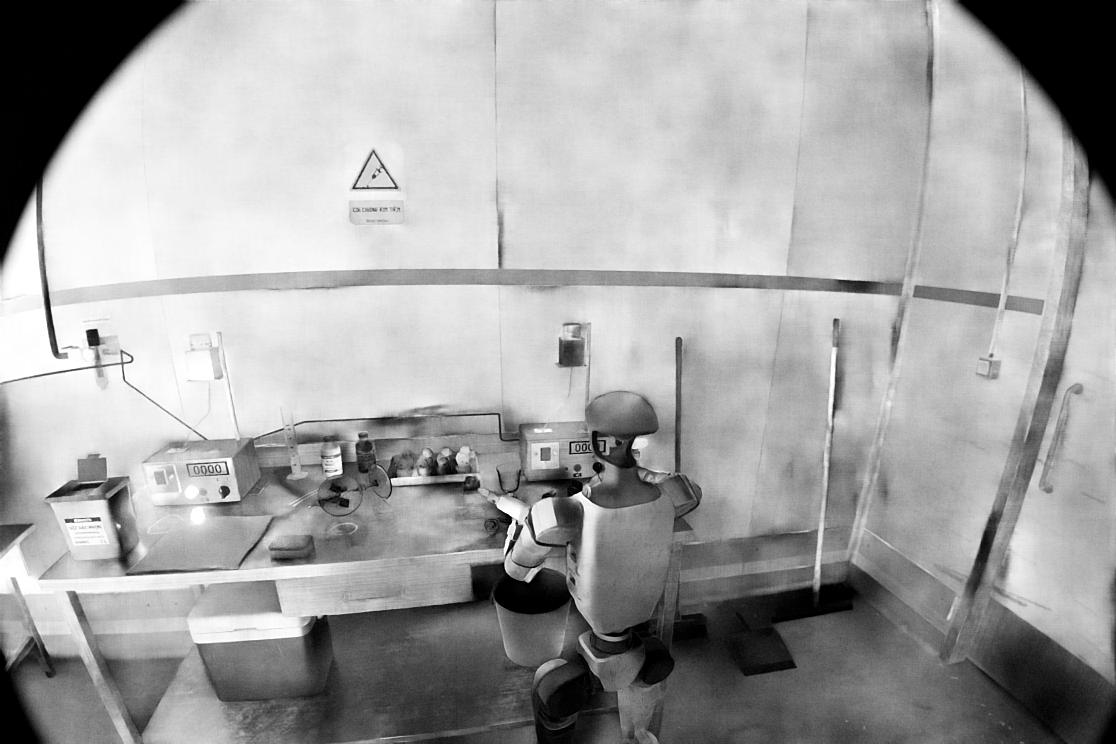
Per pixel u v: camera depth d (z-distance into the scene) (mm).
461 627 1995
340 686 1684
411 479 1669
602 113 1703
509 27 1548
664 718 1864
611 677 1096
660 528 998
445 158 1656
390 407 1907
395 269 1745
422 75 1549
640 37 1635
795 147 1875
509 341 1914
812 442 2364
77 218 1445
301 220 1626
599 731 1807
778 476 2390
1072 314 1567
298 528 1391
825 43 1751
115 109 1355
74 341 1576
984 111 1677
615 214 1834
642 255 1906
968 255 1872
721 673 2080
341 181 1612
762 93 1779
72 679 1832
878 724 1804
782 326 2127
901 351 2264
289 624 1520
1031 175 1551
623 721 1330
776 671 2086
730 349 2114
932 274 2055
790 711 1884
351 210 1649
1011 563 1892
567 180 1760
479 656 1848
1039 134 1472
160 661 2006
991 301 1799
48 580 1088
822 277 2087
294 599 1259
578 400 2052
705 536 2421
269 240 1625
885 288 2166
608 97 1688
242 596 1576
